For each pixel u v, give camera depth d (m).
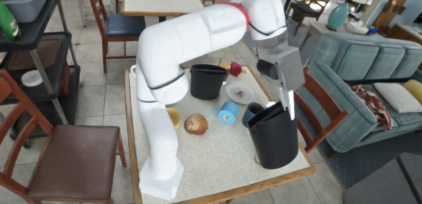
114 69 2.220
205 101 1.052
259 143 0.568
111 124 1.736
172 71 0.382
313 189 1.635
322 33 1.845
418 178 1.042
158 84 0.387
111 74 2.158
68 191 0.879
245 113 0.951
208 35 0.355
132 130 0.860
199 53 0.374
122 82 2.104
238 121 0.999
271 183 0.801
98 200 0.901
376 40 1.956
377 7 2.885
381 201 1.237
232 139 0.920
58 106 1.271
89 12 3.038
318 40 1.863
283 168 0.859
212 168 0.807
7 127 0.822
